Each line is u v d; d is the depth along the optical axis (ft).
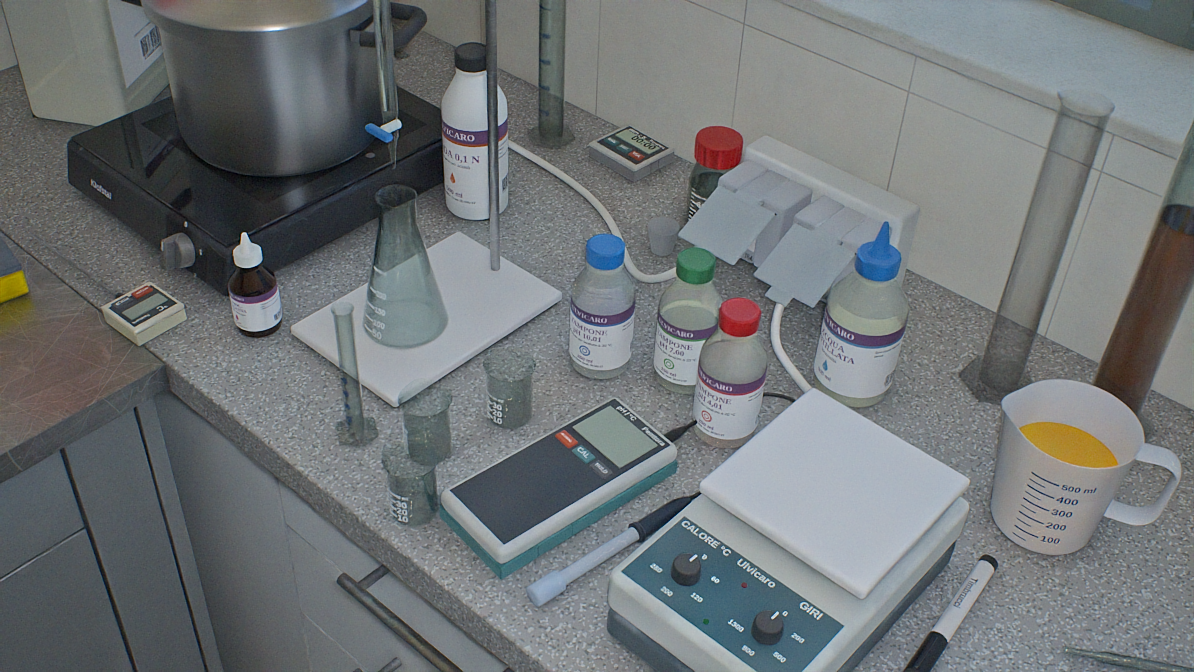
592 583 3.278
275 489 4.103
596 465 3.441
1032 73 3.711
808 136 4.418
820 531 3.005
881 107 4.154
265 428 3.665
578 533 3.406
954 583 3.321
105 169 4.320
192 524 4.865
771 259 3.871
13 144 4.768
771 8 4.268
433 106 4.676
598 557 3.290
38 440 3.627
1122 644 3.190
